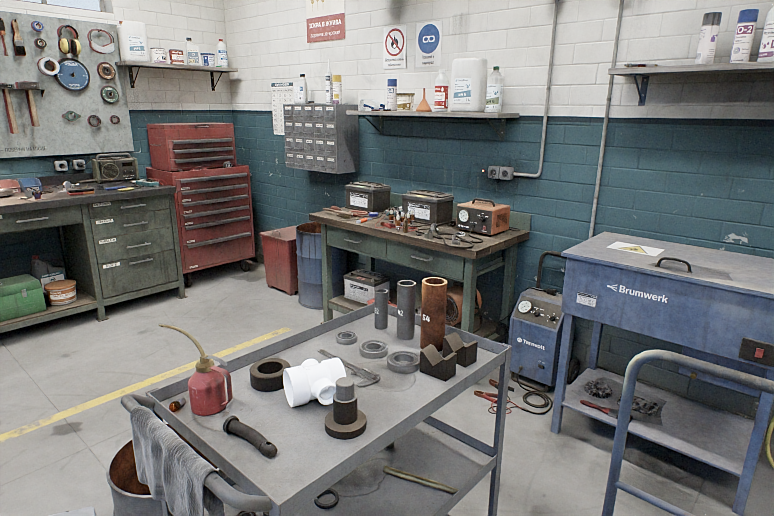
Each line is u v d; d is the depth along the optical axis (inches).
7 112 136.29
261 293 163.15
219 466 37.56
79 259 144.93
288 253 156.09
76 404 102.14
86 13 146.34
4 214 120.27
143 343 128.36
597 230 104.97
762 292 66.79
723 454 78.67
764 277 72.40
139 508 55.20
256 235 192.67
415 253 112.56
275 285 164.74
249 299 158.02
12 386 108.48
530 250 116.33
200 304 153.74
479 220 109.67
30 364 117.66
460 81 111.56
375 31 133.34
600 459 87.38
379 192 132.22
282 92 164.05
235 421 41.23
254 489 34.39
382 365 52.65
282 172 173.41
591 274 82.33
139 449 40.00
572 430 95.15
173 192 147.71
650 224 97.88
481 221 109.38
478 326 120.11
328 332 60.23
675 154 92.54
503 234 111.62
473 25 114.09
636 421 86.70
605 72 97.60
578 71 100.89
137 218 143.46
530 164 111.87
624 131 97.47
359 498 52.48
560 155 106.93
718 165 88.46
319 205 163.85
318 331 59.23
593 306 83.21
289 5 153.50
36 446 89.59
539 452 88.99
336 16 141.24
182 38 167.89
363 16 135.02
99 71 149.86
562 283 112.64
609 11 94.96
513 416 99.28
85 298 141.57
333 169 142.67
